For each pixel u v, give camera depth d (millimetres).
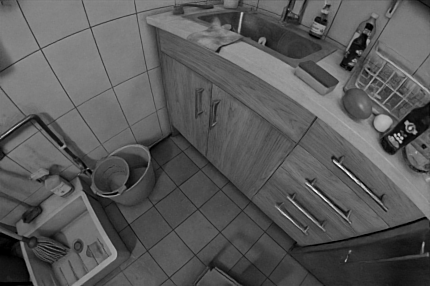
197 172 1185
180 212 1024
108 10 480
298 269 867
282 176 626
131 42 644
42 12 324
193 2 697
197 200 1077
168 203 1048
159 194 1074
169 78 839
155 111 1064
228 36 457
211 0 750
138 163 1104
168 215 1006
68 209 793
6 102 389
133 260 834
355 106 291
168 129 1285
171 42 642
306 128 433
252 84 486
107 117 816
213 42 432
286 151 540
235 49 429
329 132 384
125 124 943
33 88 450
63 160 744
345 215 474
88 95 658
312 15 588
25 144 532
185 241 931
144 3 553
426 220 247
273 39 692
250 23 719
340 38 566
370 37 435
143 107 964
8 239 654
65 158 748
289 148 522
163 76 876
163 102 1059
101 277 713
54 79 498
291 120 457
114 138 944
